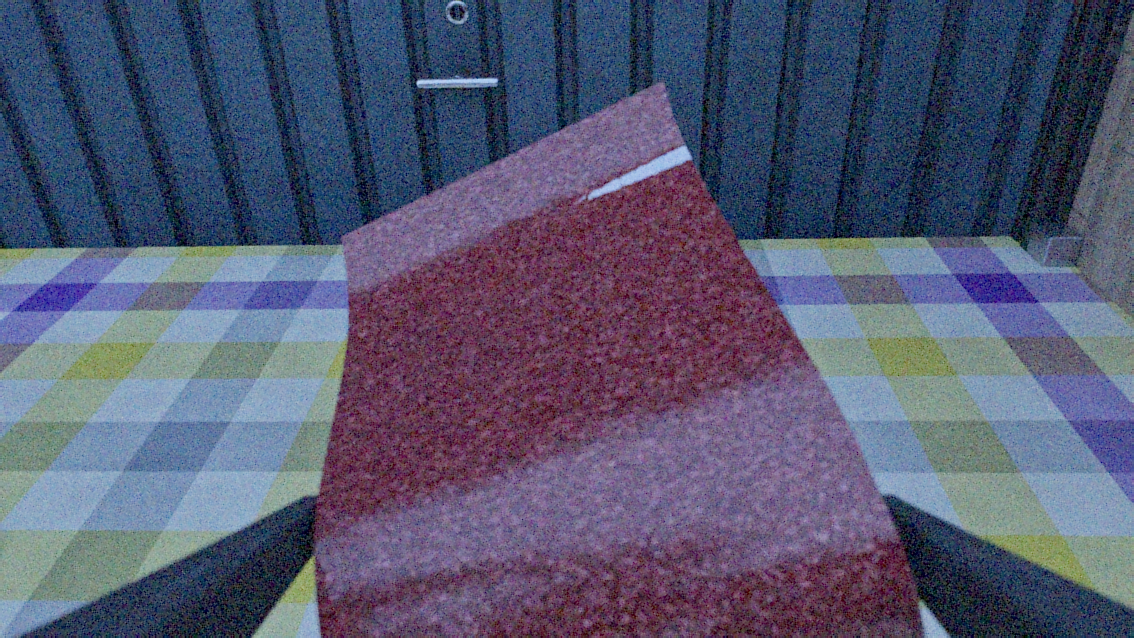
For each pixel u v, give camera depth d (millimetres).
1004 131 1053
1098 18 811
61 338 849
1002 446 657
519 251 194
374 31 1017
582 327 164
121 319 879
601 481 134
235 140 1100
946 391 721
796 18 995
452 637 127
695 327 153
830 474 128
